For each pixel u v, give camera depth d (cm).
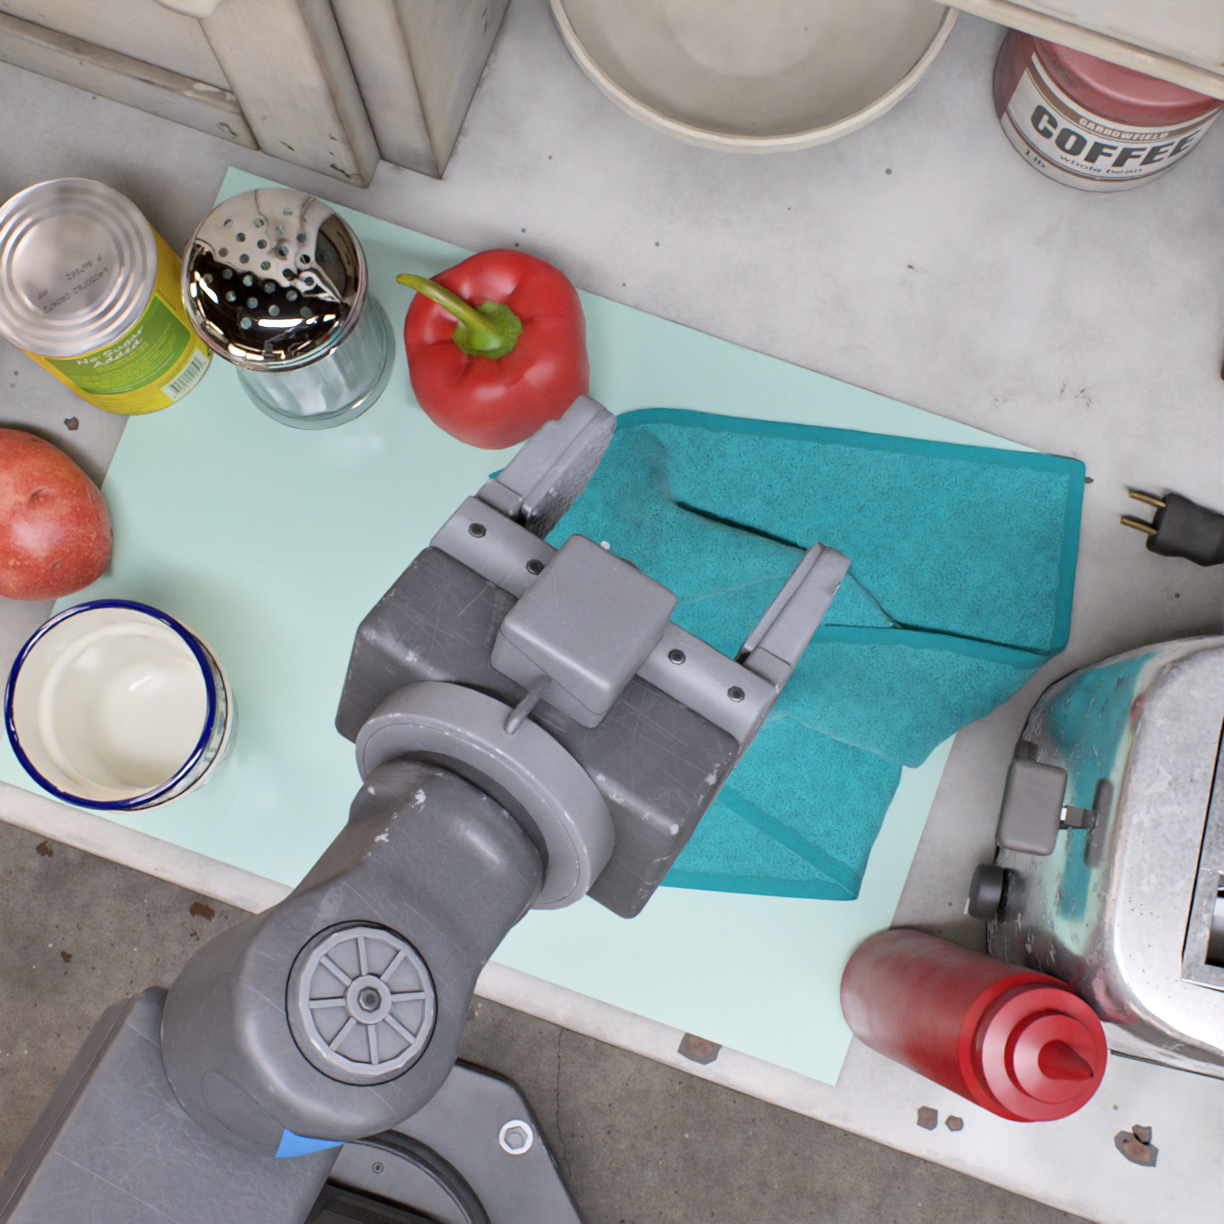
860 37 100.0
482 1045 179.5
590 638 53.2
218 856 97.1
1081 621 98.7
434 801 52.2
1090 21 58.4
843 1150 178.4
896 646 96.3
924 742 95.6
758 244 100.9
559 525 98.6
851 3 100.9
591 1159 178.3
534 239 100.9
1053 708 91.3
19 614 98.8
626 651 53.3
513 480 58.8
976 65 101.9
